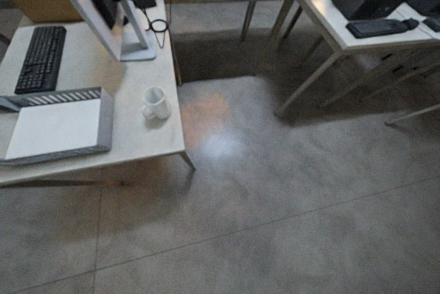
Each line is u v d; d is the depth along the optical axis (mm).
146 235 964
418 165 1308
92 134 403
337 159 1274
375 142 1370
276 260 961
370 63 1811
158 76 534
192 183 1111
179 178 1118
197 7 2012
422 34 772
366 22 735
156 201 1046
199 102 1403
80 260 891
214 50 1701
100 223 971
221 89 1484
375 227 1083
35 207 980
